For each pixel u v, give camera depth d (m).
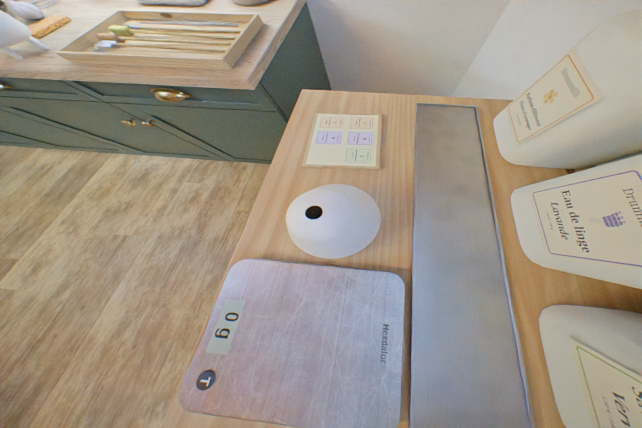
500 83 0.686
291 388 0.208
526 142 0.299
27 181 1.293
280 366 0.217
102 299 0.976
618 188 0.176
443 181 0.337
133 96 0.622
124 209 1.194
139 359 0.867
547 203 0.246
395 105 0.426
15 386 0.831
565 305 0.246
